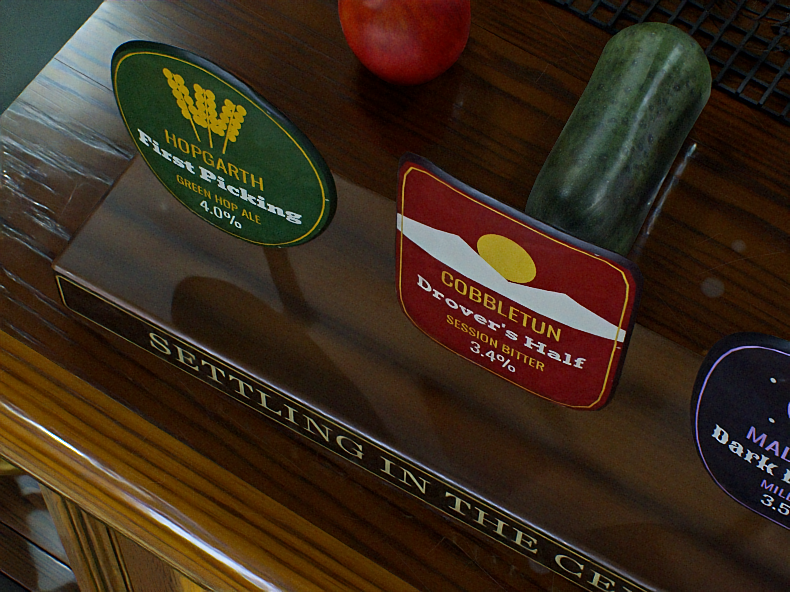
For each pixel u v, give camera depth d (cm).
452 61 91.4
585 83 94.0
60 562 190.1
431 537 82.3
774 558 77.8
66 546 130.6
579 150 86.4
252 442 84.4
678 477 79.5
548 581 81.4
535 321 73.6
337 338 82.5
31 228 89.6
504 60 94.6
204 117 74.7
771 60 94.8
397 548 82.0
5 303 87.6
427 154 91.9
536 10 96.1
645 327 87.4
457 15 90.0
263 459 84.0
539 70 94.3
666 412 80.9
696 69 89.1
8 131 92.2
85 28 95.3
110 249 84.5
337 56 94.6
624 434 80.4
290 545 82.1
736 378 69.5
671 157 88.5
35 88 93.5
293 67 94.3
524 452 79.9
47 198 90.4
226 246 84.6
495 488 79.1
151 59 73.2
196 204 81.6
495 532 81.2
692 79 89.0
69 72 94.0
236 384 83.4
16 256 88.9
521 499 78.9
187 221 85.2
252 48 94.8
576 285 69.8
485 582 81.3
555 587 81.3
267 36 95.2
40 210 90.1
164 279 83.8
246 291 83.5
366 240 84.9
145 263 84.2
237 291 83.5
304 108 93.1
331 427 81.5
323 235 85.0
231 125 74.0
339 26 95.5
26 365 86.1
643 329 82.9
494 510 79.2
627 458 79.9
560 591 81.2
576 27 95.7
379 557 81.8
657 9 96.1
